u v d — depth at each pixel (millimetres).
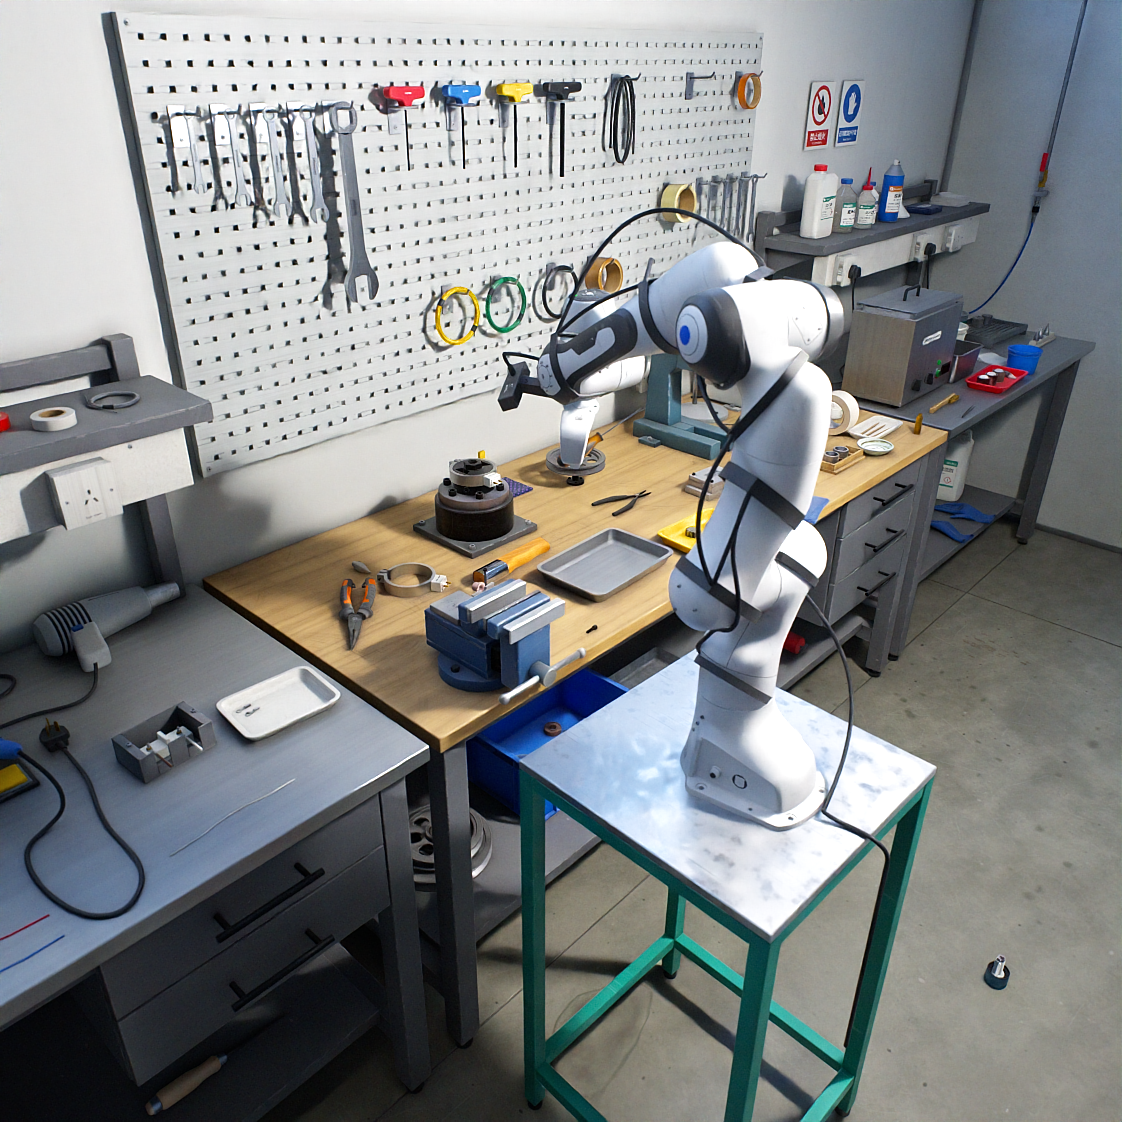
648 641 2957
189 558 1921
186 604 1860
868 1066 1928
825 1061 1816
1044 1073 1920
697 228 2756
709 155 2686
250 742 1492
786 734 1364
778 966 2135
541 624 1525
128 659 1692
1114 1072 1924
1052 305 3766
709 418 2784
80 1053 1738
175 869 1261
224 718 1545
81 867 1264
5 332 1542
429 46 1913
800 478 1154
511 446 2514
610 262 2423
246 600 1875
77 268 1589
